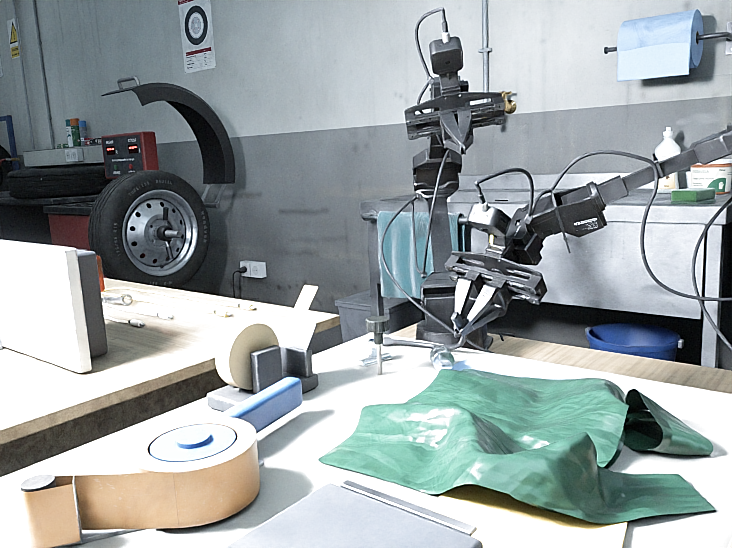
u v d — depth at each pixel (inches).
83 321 33.25
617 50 82.34
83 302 35.01
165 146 159.80
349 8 117.42
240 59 137.69
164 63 154.45
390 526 14.90
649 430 25.71
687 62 77.62
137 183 117.95
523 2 96.97
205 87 146.45
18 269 35.89
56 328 34.13
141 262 122.01
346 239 127.31
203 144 136.73
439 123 39.44
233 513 20.73
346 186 125.01
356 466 23.63
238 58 138.03
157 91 116.69
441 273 49.45
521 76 99.11
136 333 41.43
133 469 20.50
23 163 210.11
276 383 28.05
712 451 23.35
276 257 141.05
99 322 35.82
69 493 19.35
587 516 19.18
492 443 22.58
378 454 24.14
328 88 123.71
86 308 35.17
